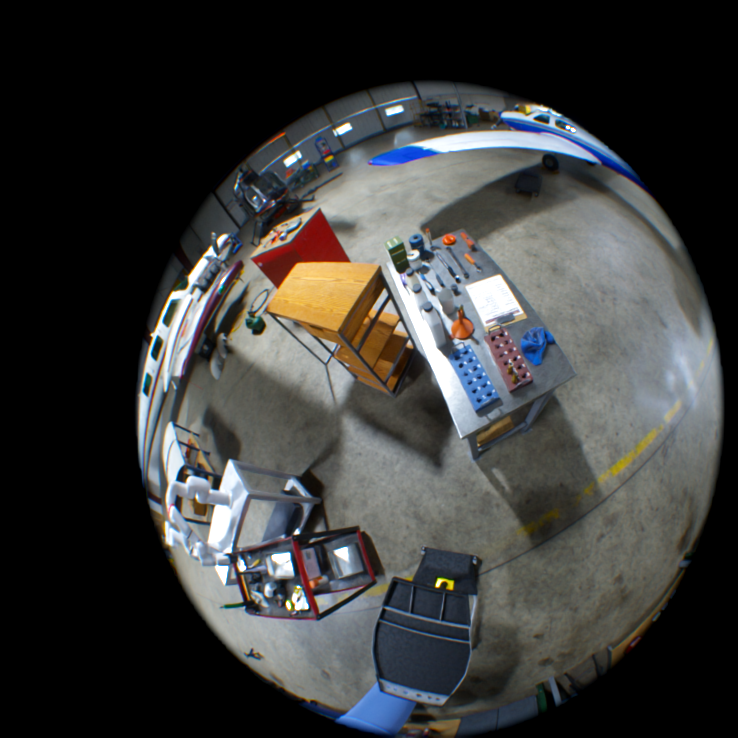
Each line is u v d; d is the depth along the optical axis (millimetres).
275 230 2010
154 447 3784
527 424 1602
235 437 2557
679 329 1557
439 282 1197
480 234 2593
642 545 1184
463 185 3191
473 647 1303
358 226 3388
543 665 1073
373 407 2139
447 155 4050
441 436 1908
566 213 2473
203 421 2998
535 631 1235
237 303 3960
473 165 3521
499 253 2410
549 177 2944
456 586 1420
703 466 1060
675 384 1453
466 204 2921
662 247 1923
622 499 1381
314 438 2197
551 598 1304
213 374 3072
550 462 1639
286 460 2206
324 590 1563
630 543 1238
